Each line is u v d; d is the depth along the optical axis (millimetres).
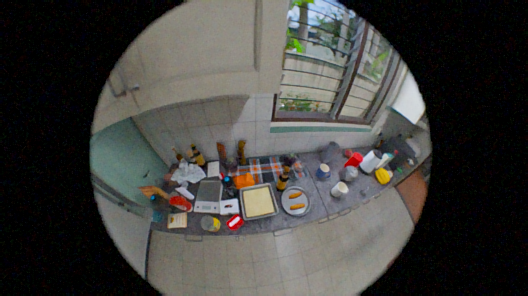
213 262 877
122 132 370
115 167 317
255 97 538
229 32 140
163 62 147
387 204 1255
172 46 129
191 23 107
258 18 122
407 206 1099
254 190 659
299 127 728
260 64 194
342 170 816
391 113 690
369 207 1287
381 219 1098
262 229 527
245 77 212
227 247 1020
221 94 232
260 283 749
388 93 571
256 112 606
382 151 936
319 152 961
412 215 922
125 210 660
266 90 242
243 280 766
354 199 627
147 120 484
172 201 446
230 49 167
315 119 763
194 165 742
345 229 1119
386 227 980
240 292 662
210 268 821
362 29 260
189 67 175
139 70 131
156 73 158
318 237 1096
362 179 744
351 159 757
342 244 985
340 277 687
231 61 186
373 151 689
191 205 547
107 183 266
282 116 732
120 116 182
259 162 858
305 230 1174
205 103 513
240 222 472
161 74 164
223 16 112
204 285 663
